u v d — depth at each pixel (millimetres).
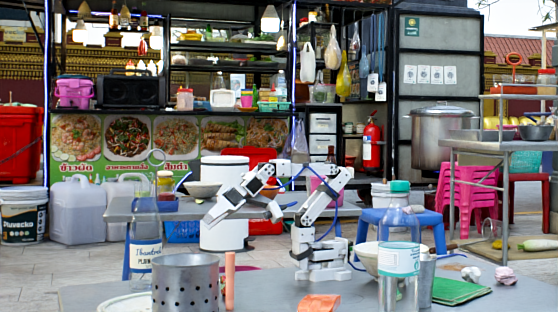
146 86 5076
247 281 1452
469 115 5498
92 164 5142
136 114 5239
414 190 8658
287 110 5315
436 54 6010
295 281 1457
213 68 6483
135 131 5238
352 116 6873
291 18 5510
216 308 1022
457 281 1428
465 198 4999
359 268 1592
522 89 3019
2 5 6330
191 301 987
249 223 5168
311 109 7048
